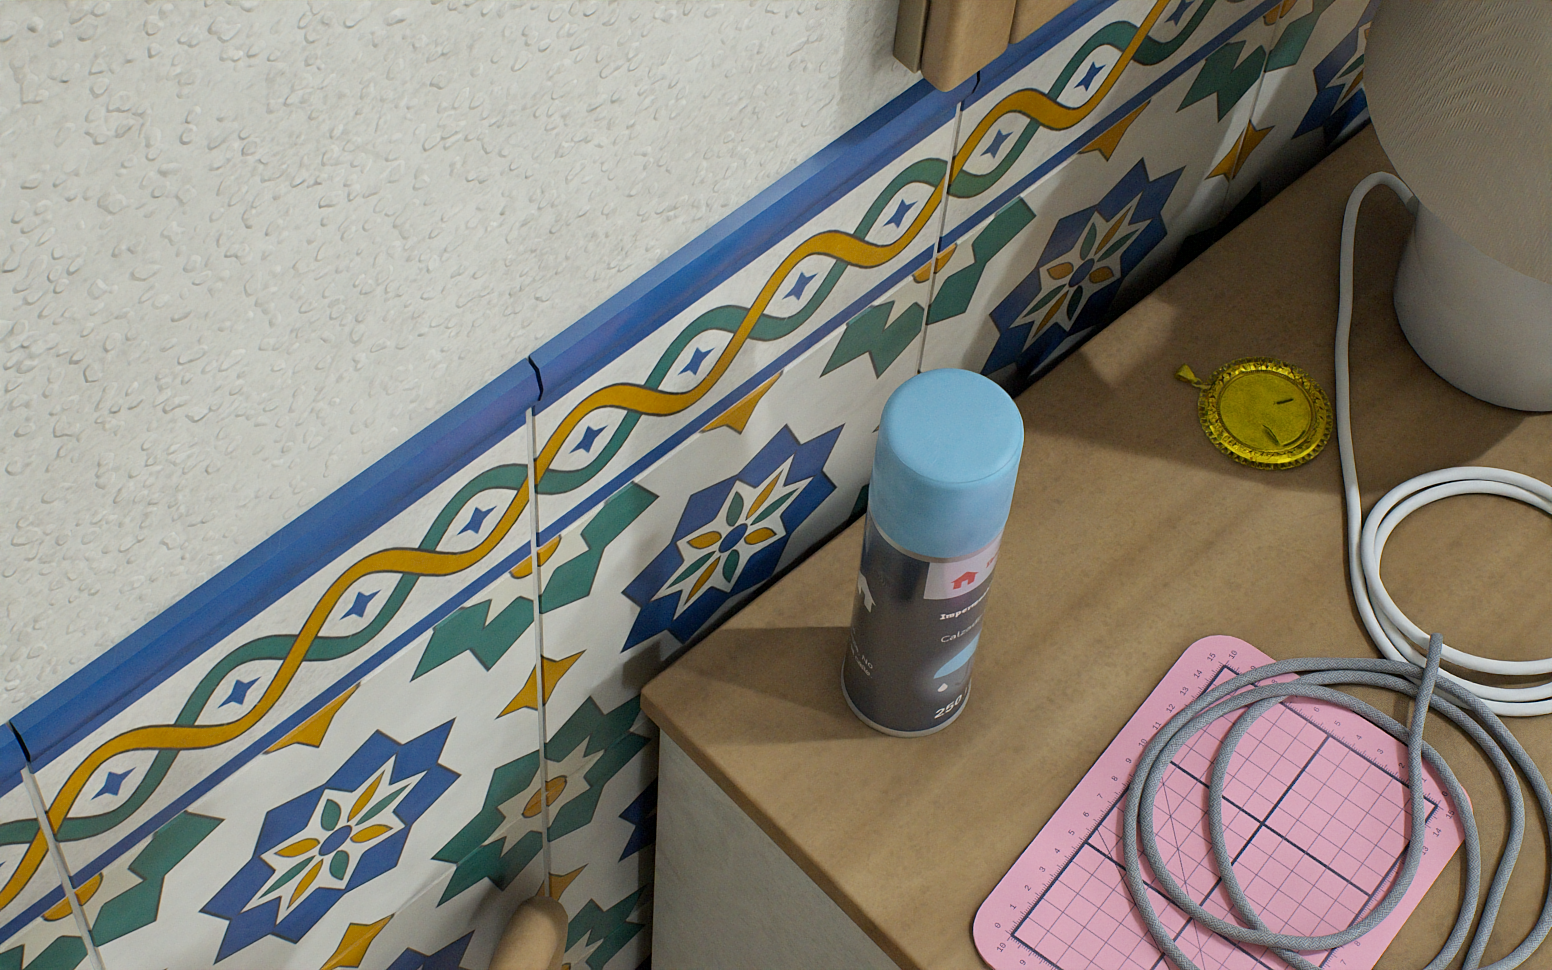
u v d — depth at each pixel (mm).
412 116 817
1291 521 1246
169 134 743
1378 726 1198
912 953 1134
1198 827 1167
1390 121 1157
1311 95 1325
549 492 1040
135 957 1056
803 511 1226
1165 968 1135
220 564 910
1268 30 1233
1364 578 1230
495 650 1099
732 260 1007
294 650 983
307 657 993
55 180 723
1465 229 1141
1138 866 1152
